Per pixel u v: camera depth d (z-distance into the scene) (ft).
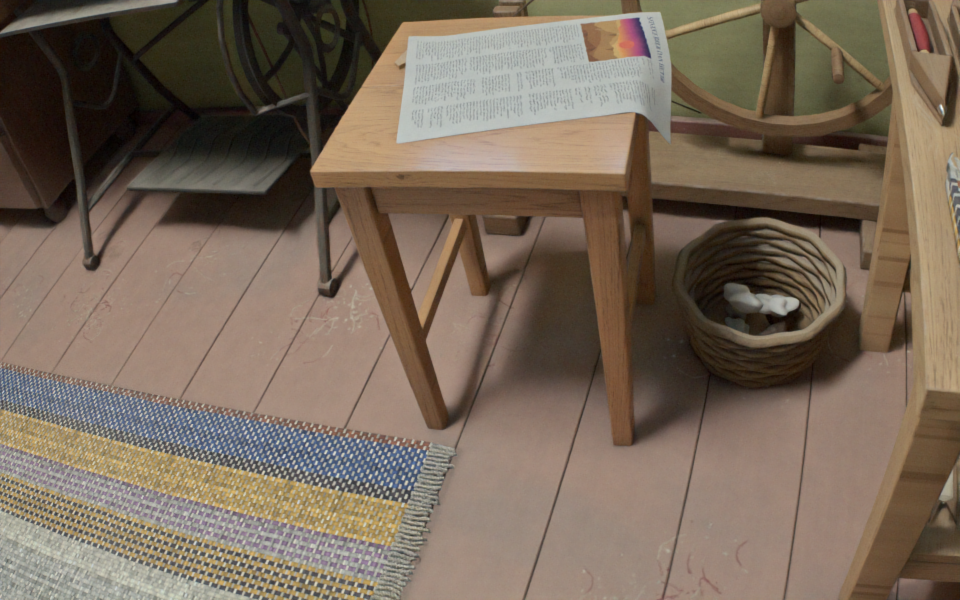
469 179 2.705
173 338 4.589
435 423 3.850
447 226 4.836
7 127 4.934
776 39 3.815
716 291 4.060
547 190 2.762
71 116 4.757
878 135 4.638
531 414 3.860
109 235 5.395
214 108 6.050
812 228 4.367
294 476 3.805
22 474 4.049
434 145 2.804
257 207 5.276
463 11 4.926
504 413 3.888
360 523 3.584
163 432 4.105
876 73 4.358
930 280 1.770
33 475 4.033
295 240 4.982
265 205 5.274
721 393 3.760
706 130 4.973
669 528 3.350
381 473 3.746
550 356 4.071
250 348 4.435
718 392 3.766
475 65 3.119
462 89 3.015
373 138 2.895
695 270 3.920
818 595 3.013
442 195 2.878
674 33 3.970
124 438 4.135
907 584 2.949
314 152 4.288
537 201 2.805
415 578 3.384
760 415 3.641
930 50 2.326
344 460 3.825
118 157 6.095
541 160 2.655
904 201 3.106
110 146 6.242
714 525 3.322
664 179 4.429
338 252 4.839
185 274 4.952
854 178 4.214
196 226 5.267
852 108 3.947
